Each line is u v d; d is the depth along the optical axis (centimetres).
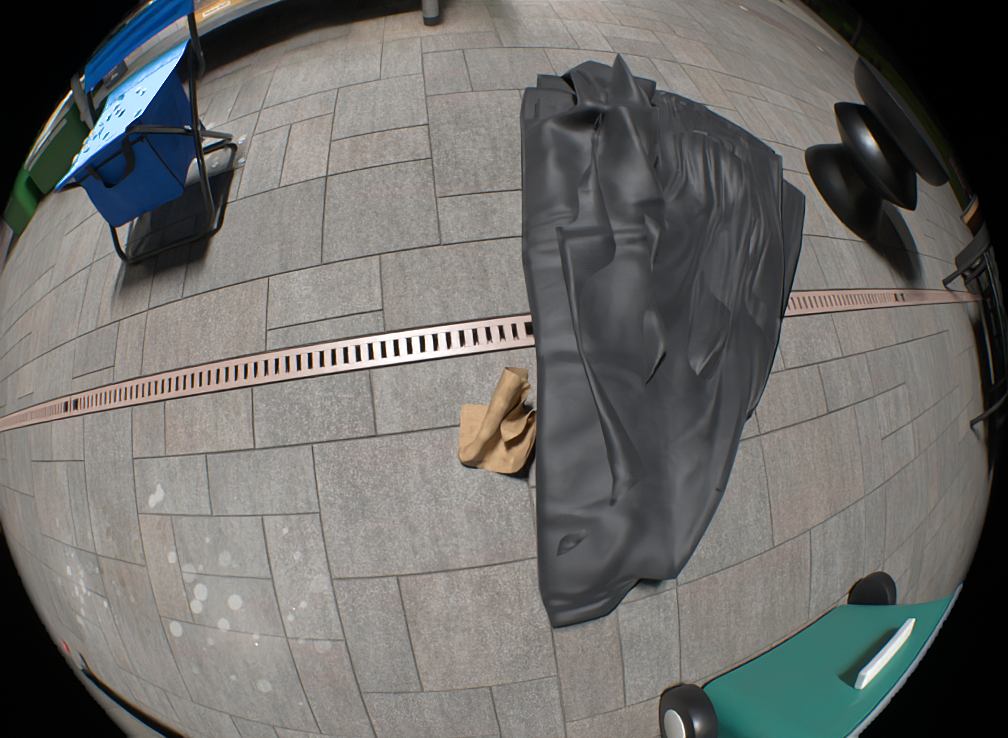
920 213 85.1
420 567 53.6
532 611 52.6
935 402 64.1
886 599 39.1
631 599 53.4
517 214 67.5
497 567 54.1
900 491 57.9
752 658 50.1
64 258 63.8
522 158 70.1
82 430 54.0
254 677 46.5
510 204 68.0
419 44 80.6
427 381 60.1
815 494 57.7
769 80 89.2
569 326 57.3
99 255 63.9
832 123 88.2
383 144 70.7
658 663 50.5
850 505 57.6
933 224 86.0
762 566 54.6
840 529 56.0
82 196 69.3
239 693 45.1
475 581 53.5
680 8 98.6
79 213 67.5
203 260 63.7
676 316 60.9
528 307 63.4
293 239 65.0
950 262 82.0
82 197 69.2
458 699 48.5
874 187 59.7
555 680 49.8
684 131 73.5
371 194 67.7
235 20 91.7
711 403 54.5
